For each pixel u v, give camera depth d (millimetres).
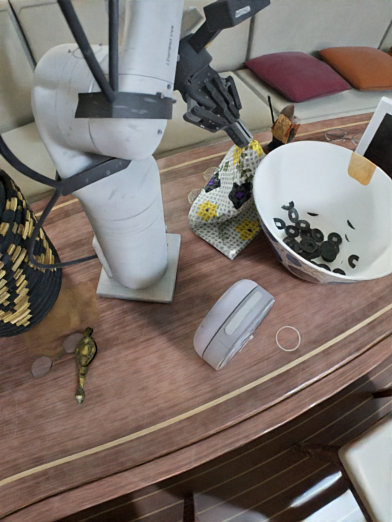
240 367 431
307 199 532
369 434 627
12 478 344
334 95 1305
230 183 499
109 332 450
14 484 341
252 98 1245
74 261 436
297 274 440
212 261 510
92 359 427
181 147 1088
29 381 409
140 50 181
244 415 399
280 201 515
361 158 459
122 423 390
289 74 1169
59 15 903
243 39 1265
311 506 902
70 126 211
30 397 398
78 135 217
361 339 450
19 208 343
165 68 208
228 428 424
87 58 144
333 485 933
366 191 477
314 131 682
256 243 528
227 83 419
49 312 461
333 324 462
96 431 383
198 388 416
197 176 597
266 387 417
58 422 385
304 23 1284
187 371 427
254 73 1300
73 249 515
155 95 207
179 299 478
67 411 393
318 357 437
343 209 516
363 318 466
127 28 175
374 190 465
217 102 390
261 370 429
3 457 356
